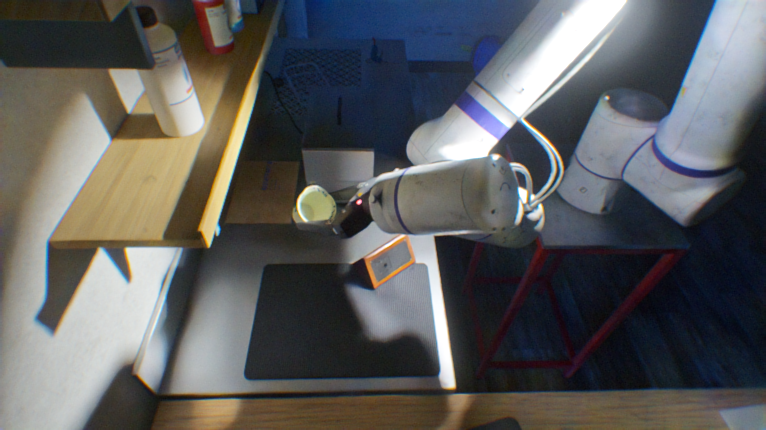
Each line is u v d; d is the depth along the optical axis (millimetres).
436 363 854
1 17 335
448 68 3335
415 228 580
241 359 850
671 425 792
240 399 799
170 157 651
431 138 718
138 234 548
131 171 627
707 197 861
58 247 547
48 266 540
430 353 868
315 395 825
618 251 1091
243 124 719
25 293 503
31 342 512
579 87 3271
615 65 3220
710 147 790
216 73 822
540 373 1736
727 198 926
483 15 3043
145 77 606
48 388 540
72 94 585
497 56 671
